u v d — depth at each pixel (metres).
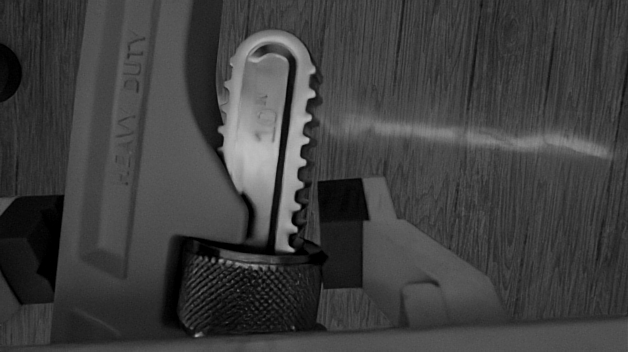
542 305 0.436
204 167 0.086
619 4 0.409
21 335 0.452
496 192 0.427
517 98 0.419
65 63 0.426
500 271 0.434
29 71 0.427
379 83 0.421
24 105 0.430
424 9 0.413
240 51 0.088
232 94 0.089
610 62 0.414
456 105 0.421
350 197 0.090
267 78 0.089
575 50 0.414
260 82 0.089
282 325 0.083
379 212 0.085
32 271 0.089
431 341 0.051
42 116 0.431
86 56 0.089
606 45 0.413
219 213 0.086
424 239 0.077
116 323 0.090
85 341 0.094
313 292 0.089
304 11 0.416
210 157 0.086
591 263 0.431
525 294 0.436
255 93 0.089
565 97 0.418
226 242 0.090
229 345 0.053
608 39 0.412
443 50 0.416
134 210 0.089
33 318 0.450
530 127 0.421
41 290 0.092
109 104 0.092
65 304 0.091
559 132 0.421
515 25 0.413
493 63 0.416
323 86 0.422
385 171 0.428
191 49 0.089
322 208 0.088
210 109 0.097
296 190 0.088
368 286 0.090
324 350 0.051
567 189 0.425
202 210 0.086
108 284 0.090
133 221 0.089
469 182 0.427
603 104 0.417
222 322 0.081
